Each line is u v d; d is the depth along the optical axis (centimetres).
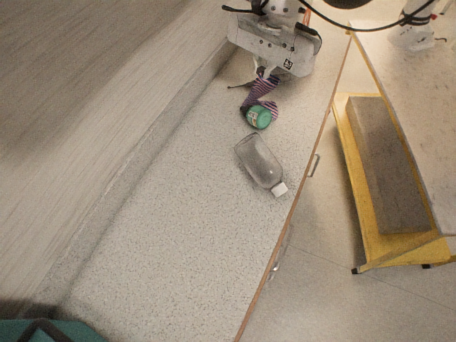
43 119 32.3
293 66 45.7
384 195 111.3
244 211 51.8
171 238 50.0
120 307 43.7
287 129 61.5
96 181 46.7
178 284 45.4
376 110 137.7
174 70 57.1
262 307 120.6
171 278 46.0
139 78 47.7
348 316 114.3
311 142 59.1
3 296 34.5
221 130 62.9
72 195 42.0
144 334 41.1
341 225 138.3
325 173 155.7
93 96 39.2
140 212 53.4
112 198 50.5
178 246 49.1
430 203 67.0
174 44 53.3
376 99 142.1
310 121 62.3
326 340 109.9
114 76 41.7
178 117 63.5
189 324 41.7
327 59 74.7
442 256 103.8
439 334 105.8
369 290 119.3
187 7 51.9
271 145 59.5
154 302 43.9
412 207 107.0
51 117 33.4
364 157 128.9
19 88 27.9
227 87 70.0
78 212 44.6
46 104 32.0
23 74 27.7
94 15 33.3
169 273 46.5
